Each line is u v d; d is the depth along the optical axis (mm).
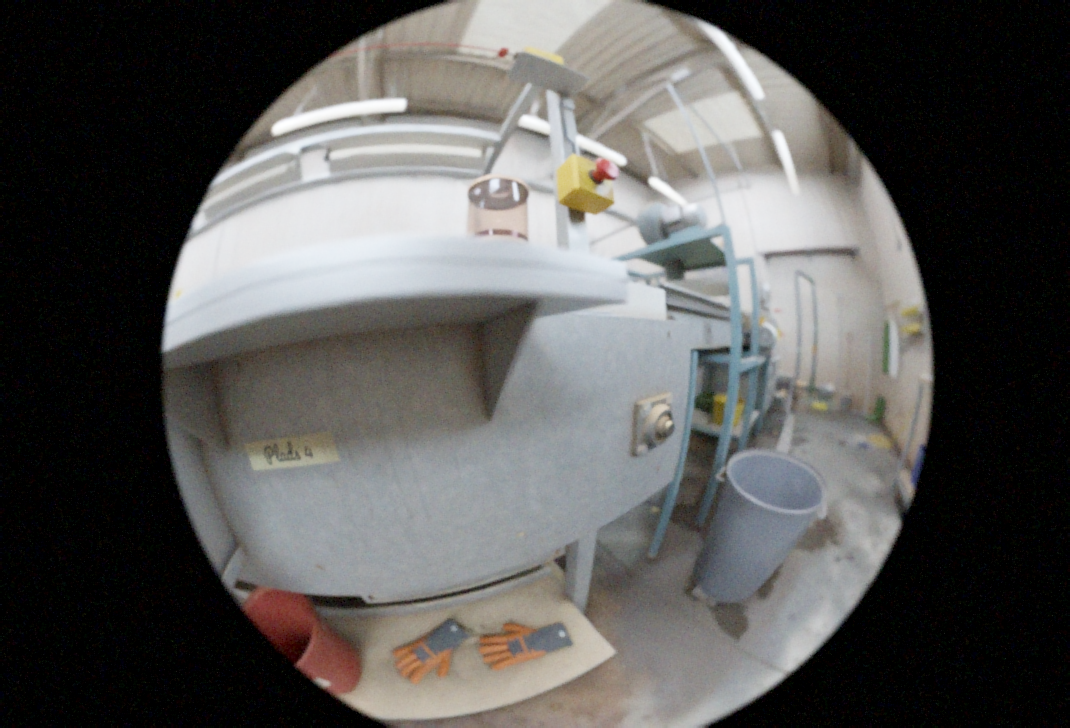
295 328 84
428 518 244
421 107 1601
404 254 72
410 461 230
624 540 931
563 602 457
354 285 64
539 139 2944
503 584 489
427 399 235
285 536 127
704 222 873
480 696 142
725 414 800
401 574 223
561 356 313
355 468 196
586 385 340
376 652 174
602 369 352
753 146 1536
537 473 318
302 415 159
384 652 186
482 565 295
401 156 472
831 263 1489
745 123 1156
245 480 99
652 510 1091
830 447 1031
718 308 860
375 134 315
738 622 303
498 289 93
